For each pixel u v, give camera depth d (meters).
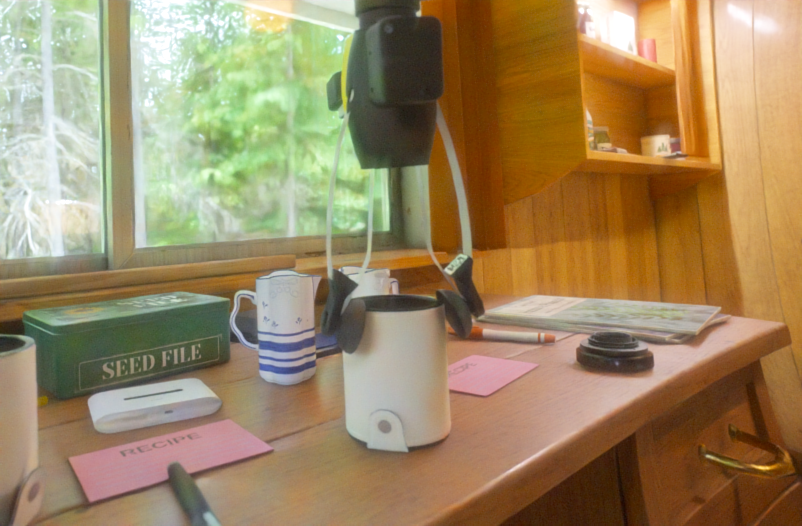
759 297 1.982
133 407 0.459
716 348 0.629
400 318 0.393
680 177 2.117
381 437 0.389
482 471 0.353
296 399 0.512
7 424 0.301
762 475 0.590
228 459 0.382
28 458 0.314
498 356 0.633
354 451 0.393
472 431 0.419
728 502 0.632
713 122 2.037
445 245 1.218
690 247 2.128
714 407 0.677
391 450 0.389
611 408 0.452
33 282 0.716
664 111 2.160
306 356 0.569
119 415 0.449
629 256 2.038
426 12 1.250
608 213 1.948
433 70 0.345
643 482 0.522
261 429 0.442
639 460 0.522
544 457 0.375
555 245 1.696
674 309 0.785
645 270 2.124
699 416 0.646
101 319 0.559
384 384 0.393
